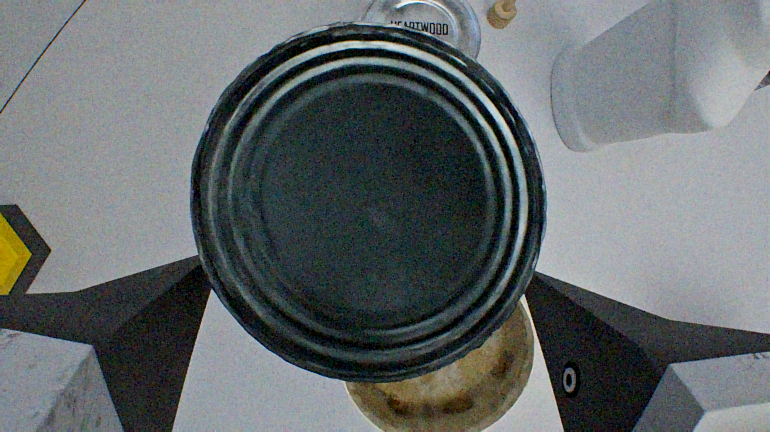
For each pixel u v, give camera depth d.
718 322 0.399
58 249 0.369
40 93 0.359
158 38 0.362
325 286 0.100
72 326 0.058
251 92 0.098
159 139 0.368
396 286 0.104
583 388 0.084
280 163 0.099
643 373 0.065
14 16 0.299
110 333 0.058
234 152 0.096
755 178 0.392
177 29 0.362
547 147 0.381
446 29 0.262
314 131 0.102
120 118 0.365
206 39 0.364
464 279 0.108
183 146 0.369
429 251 0.106
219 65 0.366
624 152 0.384
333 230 0.101
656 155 0.385
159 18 0.361
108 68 0.361
